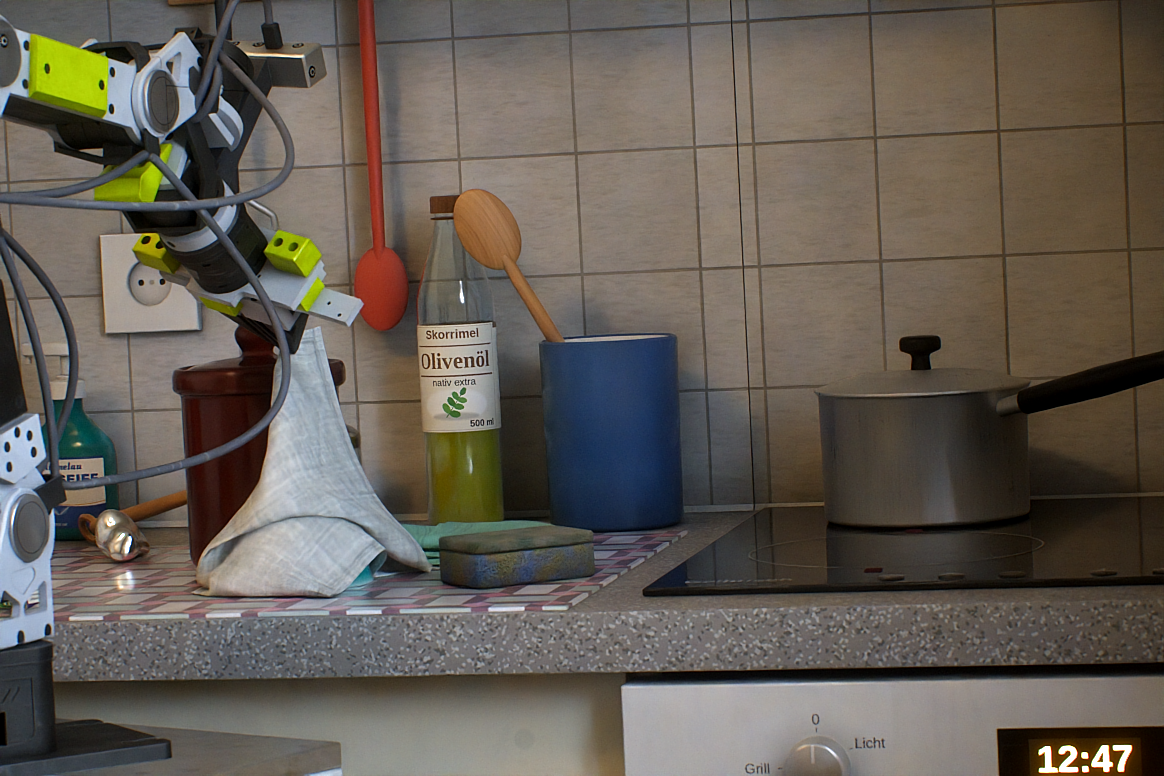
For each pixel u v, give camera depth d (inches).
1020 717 84.92
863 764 85.86
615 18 110.42
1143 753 84.30
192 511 99.48
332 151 112.79
